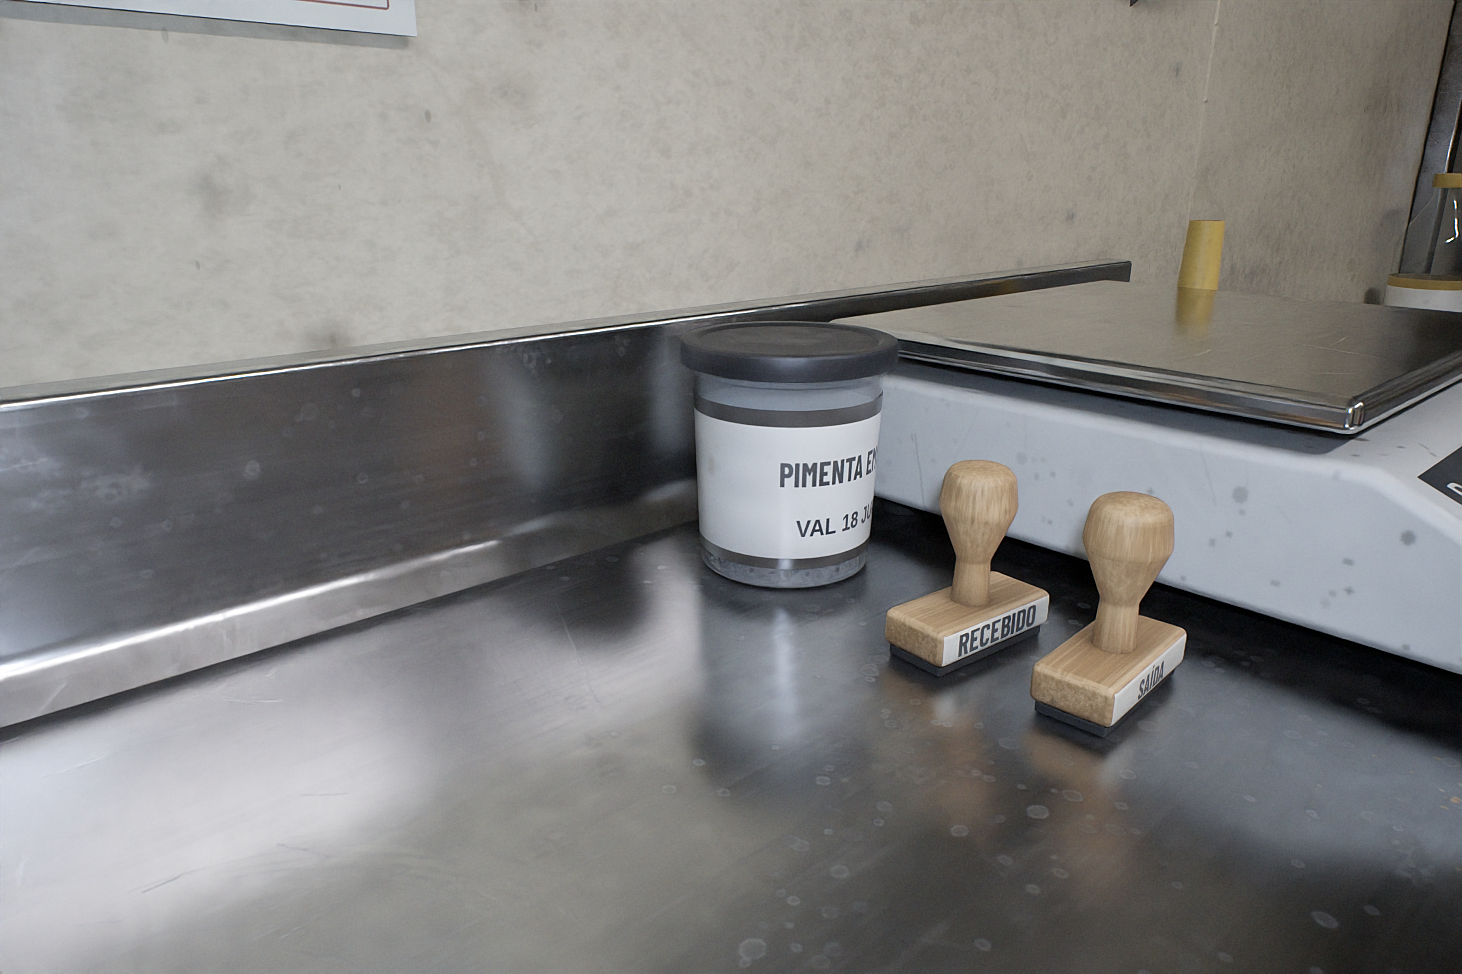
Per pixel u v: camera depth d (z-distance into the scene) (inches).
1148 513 11.99
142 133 12.94
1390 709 12.85
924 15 22.66
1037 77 26.19
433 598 15.95
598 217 17.93
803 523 15.88
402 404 15.39
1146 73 29.89
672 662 13.96
